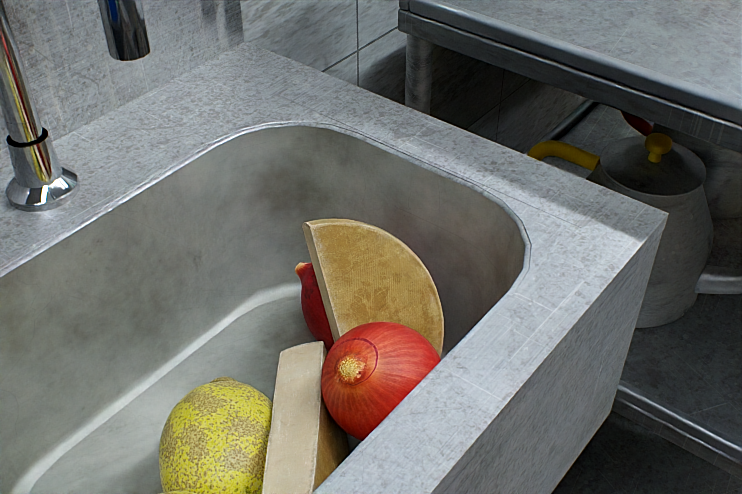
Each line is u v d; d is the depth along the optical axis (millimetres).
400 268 532
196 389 504
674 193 847
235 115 602
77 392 546
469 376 422
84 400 553
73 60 563
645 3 783
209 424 474
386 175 581
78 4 549
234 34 672
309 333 622
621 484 1166
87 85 581
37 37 535
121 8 369
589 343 494
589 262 485
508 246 524
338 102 615
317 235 518
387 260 530
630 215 517
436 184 557
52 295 510
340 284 523
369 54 859
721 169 1025
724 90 666
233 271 626
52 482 528
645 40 729
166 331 592
